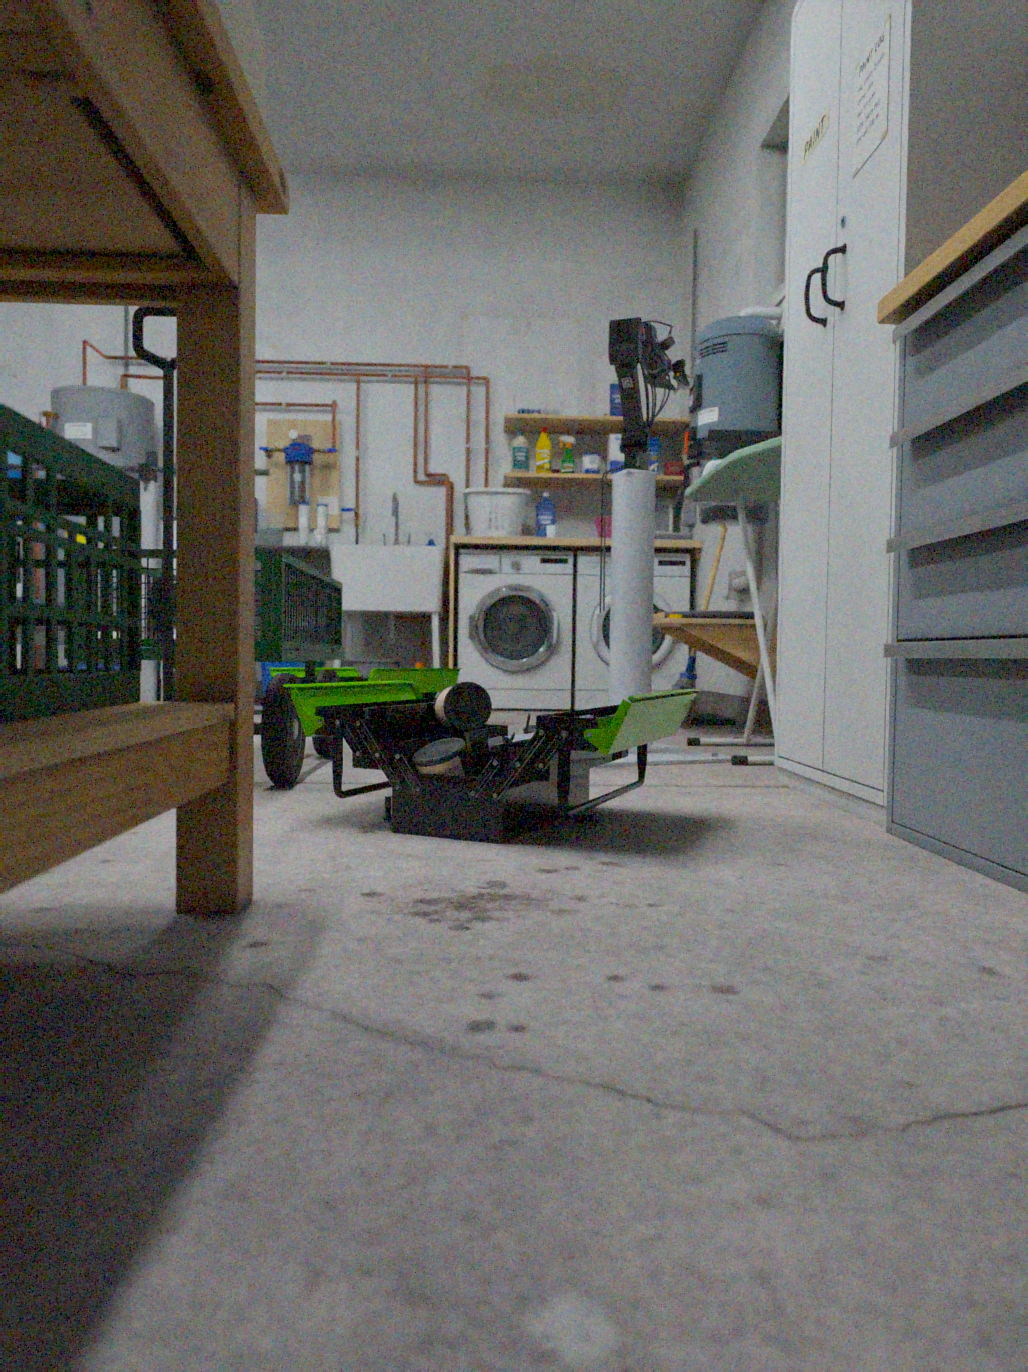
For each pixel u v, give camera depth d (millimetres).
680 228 5401
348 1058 669
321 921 1010
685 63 4267
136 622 985
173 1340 393
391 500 5385
